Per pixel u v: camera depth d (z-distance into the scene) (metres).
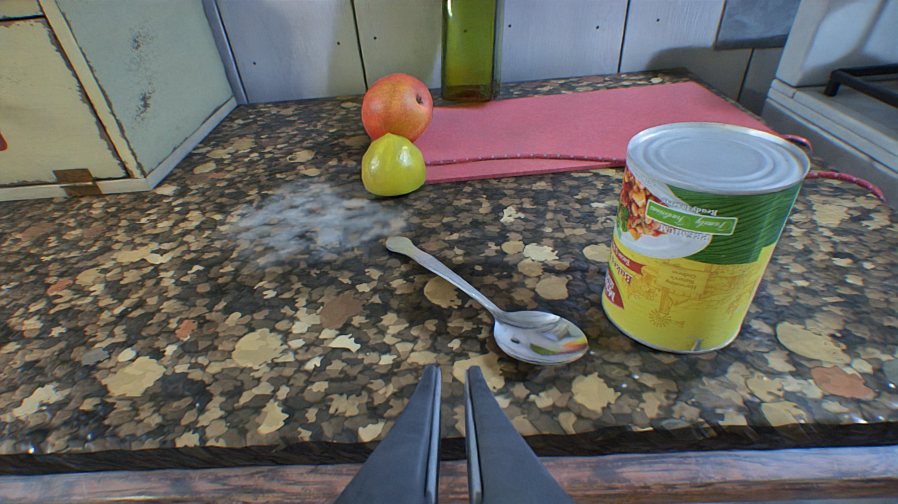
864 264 0.298
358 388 0.254
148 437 0.241
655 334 0.252
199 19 0.585
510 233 0.359
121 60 0.441
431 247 0.353
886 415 0.216
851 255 0.306
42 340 0.307
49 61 0.398
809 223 0.337
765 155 0.219
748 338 0.258
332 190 0.440
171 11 0.526
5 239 0.419
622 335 0.268
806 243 0.319
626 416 0.227
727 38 0.621
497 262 0.331
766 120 0.603
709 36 0.622
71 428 0.249
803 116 0.540
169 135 0.508
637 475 0.227
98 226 0.423
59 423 0.252
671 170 0.216
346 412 0.242
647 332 0.255
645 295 0.244
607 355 0.257
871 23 0.511
